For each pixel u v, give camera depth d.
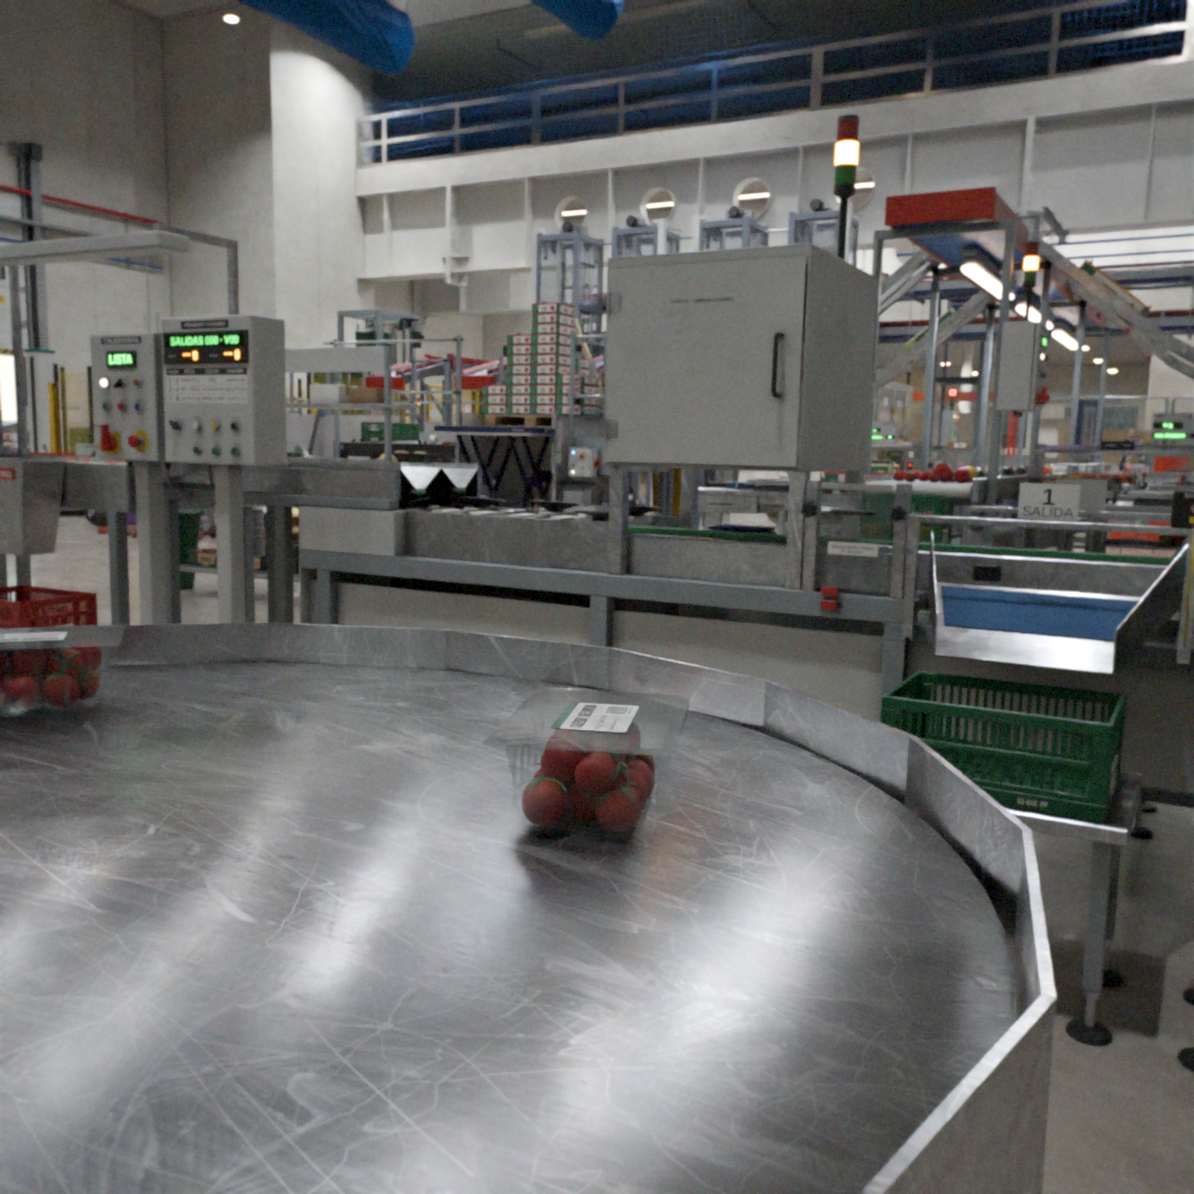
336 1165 0.314
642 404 2.879
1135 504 5.845
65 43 21.684
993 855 0.537
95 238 4.107
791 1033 0.390
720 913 0.488
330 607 3.519
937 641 2.402
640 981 0.425
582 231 19.289
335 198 24.064
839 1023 0.397
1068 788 2.181
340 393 6.637
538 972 0.430
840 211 3.069
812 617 3.253
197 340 3.412
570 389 11.416
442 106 23.309
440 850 0.556
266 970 0.427
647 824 0.601
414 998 0.408
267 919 0.473
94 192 22.445
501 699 0.889
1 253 4.367
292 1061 0.366
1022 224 5.922
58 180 21.762
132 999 0.404
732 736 0.790
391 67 21.065
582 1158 0.319
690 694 0.872
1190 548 2.303
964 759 2.091
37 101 21.280
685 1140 0.328
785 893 0.512
